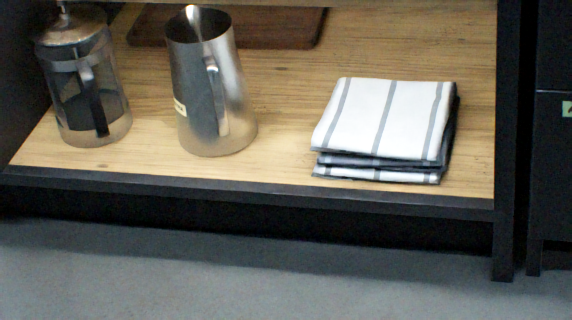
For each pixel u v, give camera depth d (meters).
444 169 1.217
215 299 1.274
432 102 1.292
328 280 1.279
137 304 1.283
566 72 1.029
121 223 1.414
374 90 1.328
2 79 1.325
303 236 1.347
